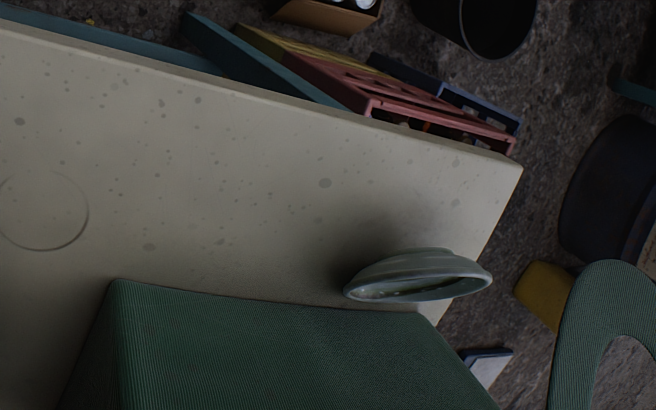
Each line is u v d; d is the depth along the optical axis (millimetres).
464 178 260
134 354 215
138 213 267
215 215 267
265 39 870
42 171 263
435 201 264
